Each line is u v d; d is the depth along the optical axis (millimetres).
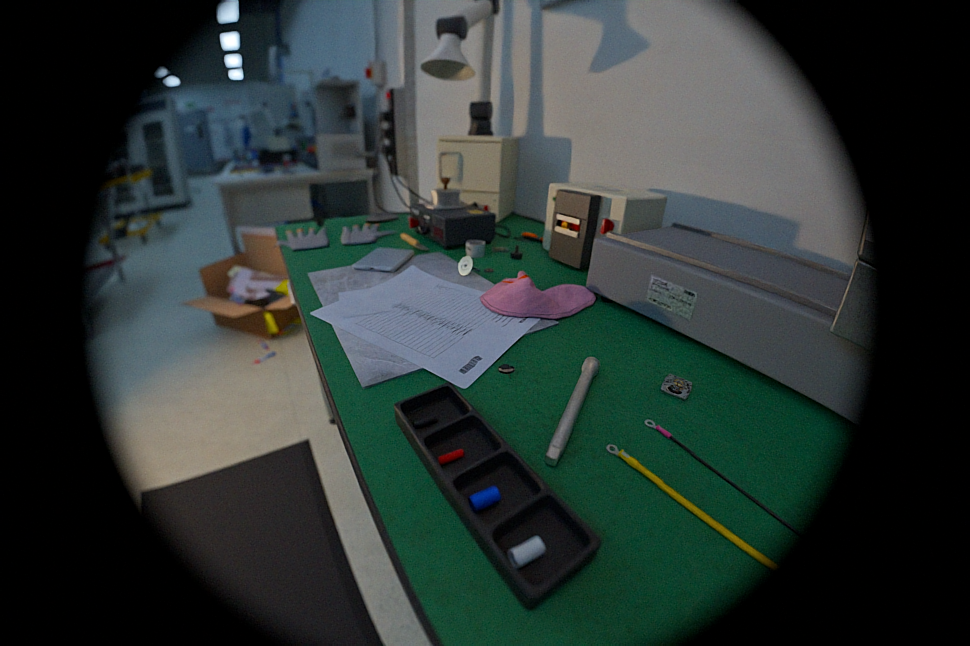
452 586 192
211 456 1091
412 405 318
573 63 880
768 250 511
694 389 364
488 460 258
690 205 720
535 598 171
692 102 659
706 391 361
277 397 1389
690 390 357
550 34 915
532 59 997
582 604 182
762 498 239
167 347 1661
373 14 1943
